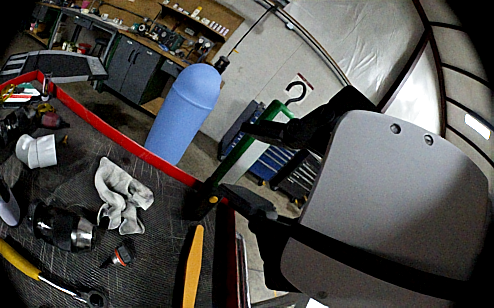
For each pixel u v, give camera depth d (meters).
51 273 0.065
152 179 0.332
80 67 0.538
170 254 0.237
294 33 1.875
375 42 1.953
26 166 0.101
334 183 0.064
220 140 2.819
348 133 0.064
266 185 2.835
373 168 0.051
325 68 2.167
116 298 0.120
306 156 2.425
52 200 0.130
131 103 1.900
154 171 0.352
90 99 1.328
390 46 1.915
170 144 1.439
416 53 1.683
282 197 2.903
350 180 0.058
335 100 0.084
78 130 0.246
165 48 1.386
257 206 0.105
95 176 0.209
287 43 1.972
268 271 0.089
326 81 2.289
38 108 0.148
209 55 2.033
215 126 2.675
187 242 0.278
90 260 0.131
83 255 0.127
